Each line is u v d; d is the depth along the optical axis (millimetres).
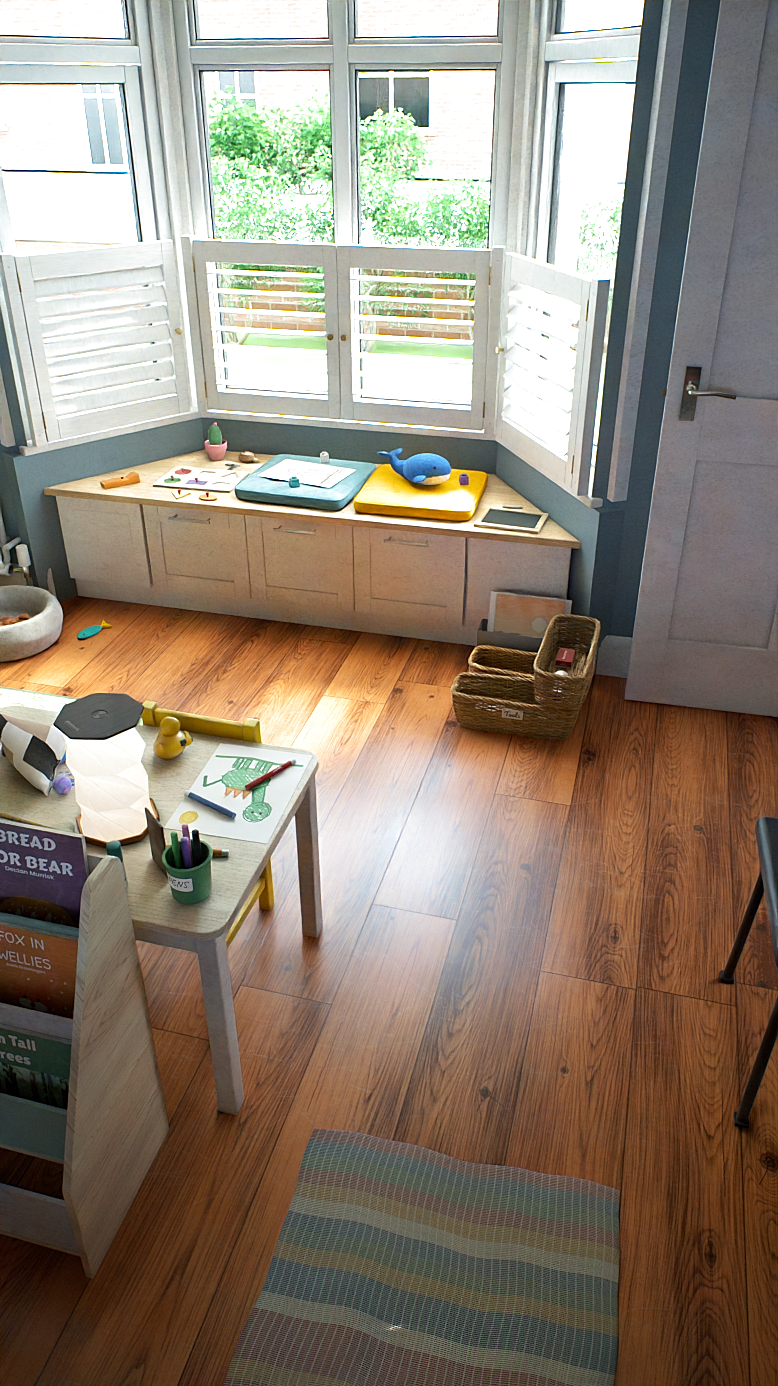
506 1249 1733
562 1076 2039
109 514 3693
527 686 3167
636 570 3227
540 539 3282
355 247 3503
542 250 3334
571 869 2575
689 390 2702
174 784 2059
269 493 3523
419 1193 1820
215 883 1804
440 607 3526
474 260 3422
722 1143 1910
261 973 2276
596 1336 1610
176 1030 2139
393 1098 1995
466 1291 1671
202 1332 1623
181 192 3644
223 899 1768
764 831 1993
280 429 3957
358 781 2901
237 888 1792
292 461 3781
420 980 2257
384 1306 1651
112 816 1873
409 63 3284
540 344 3240
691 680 3182
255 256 3608
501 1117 1958
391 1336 1613
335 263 3547
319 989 2235
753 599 3017
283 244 3562
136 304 3626
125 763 1827
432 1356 1588
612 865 2588
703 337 2673
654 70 2555
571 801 2819
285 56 3356
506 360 3481
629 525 3159
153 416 3834
